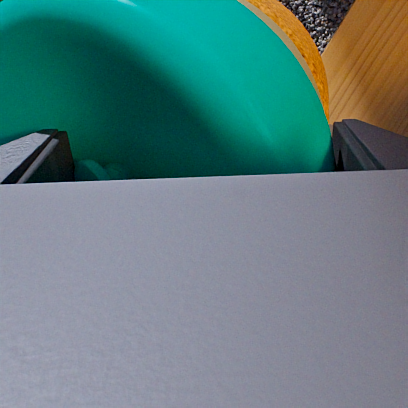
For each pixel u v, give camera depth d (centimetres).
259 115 6.4
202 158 7.4
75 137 9.2
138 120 8.1
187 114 6.7
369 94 34.8
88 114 8.7
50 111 8.9
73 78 8.1
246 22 7.5
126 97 7.8
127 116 8.2
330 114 35.9
